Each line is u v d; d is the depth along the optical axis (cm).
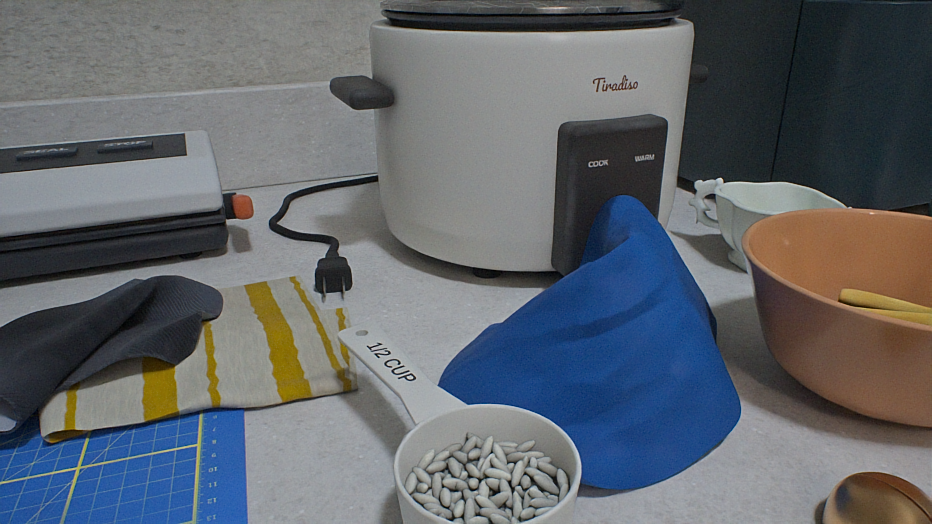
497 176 42.2
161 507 27.1
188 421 32.4
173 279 42.3
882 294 38.8
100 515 26.7
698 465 29.6
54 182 46.8
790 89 53.0
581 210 41.5
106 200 46.5
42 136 59.8
